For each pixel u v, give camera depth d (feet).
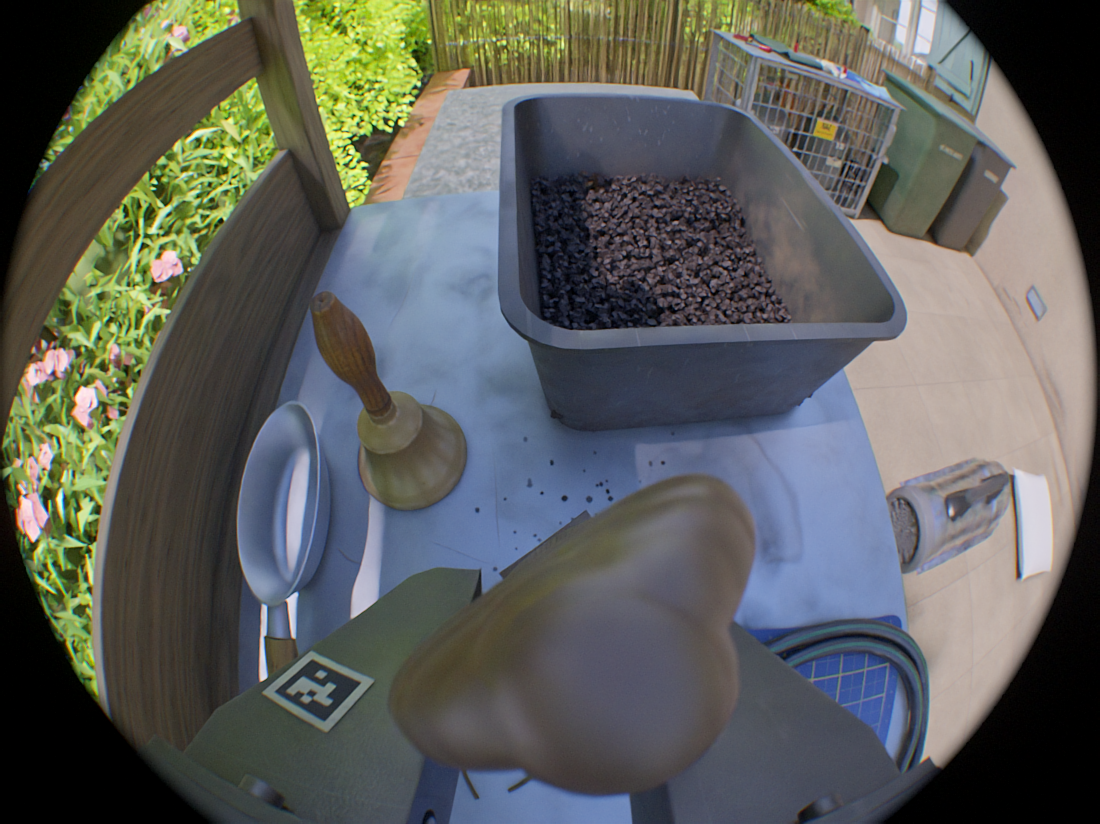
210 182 2.914
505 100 3.777
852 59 4.864
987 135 4.247
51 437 1.311
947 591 2.809
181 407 0.771
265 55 0.859
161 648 0.517
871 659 0.658
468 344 1.176
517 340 1.180
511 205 0.823
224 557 0.839
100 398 1.492
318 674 0.172
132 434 0.592
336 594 0.815
